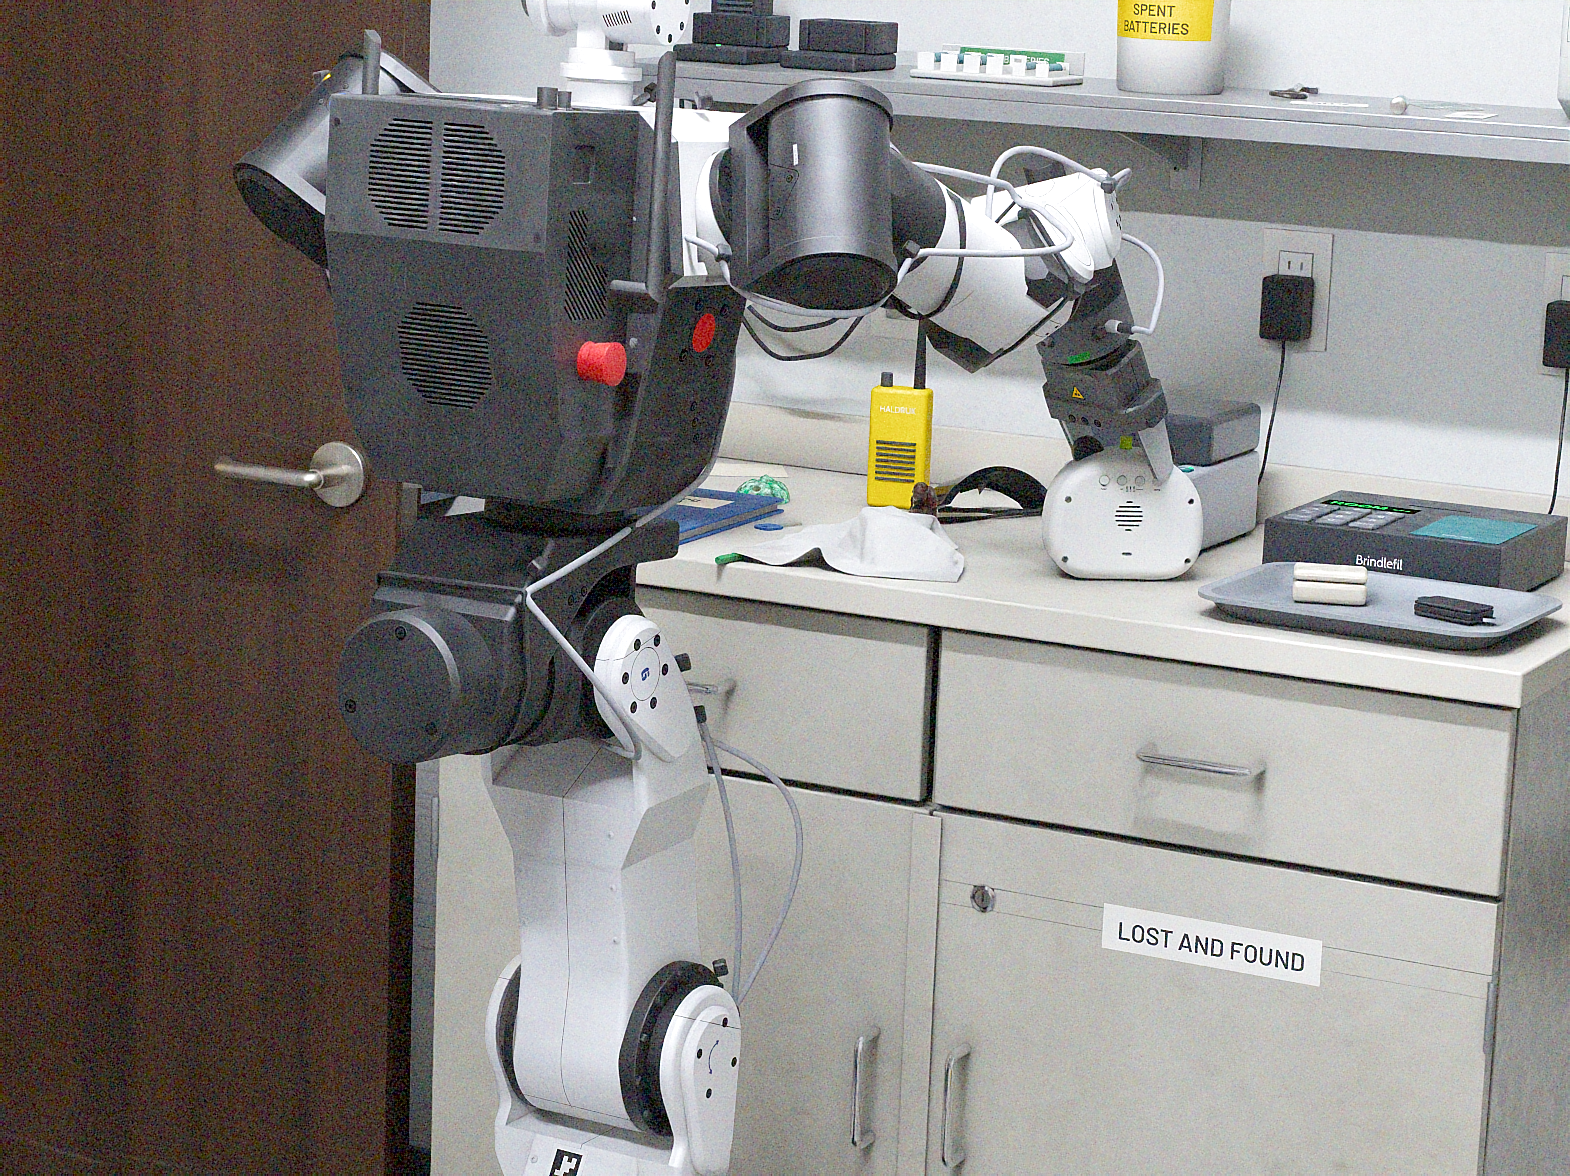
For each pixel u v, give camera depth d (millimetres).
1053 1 3769
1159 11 3524
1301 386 3708
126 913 3918
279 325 3713
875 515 3458
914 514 3524
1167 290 3759
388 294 2807
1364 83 3631
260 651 3785
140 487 3825
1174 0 3519
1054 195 3253
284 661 3772
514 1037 3097
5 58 3824
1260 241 3705
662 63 2758
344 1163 3832
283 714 3783
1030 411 3849
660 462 2886
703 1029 3059
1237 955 3263
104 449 3839
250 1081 3874
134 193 3773
